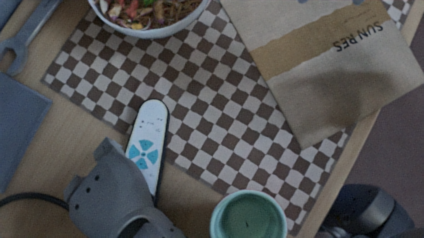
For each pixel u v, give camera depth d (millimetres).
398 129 1431
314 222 535
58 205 553
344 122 555
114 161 416
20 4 621
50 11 604
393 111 1445
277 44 582
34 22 601
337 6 591
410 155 1409
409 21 588
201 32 595
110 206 384
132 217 359
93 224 385
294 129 556
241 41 590
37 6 618
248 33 587
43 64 597
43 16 602
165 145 552
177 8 535
